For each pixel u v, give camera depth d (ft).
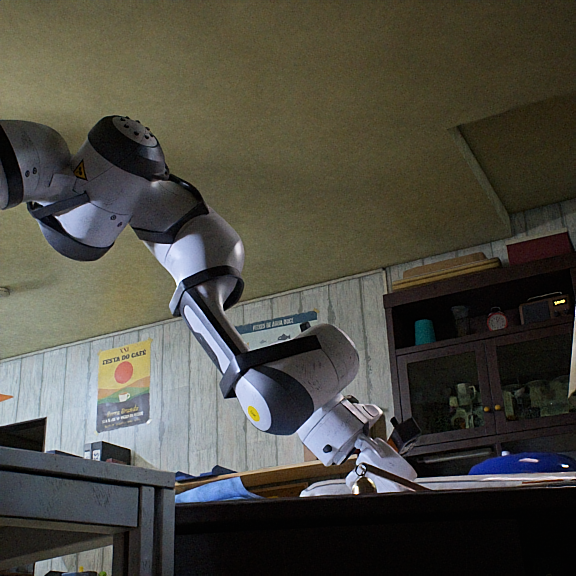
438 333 15.954
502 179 15.011
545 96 12.094
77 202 3.914
